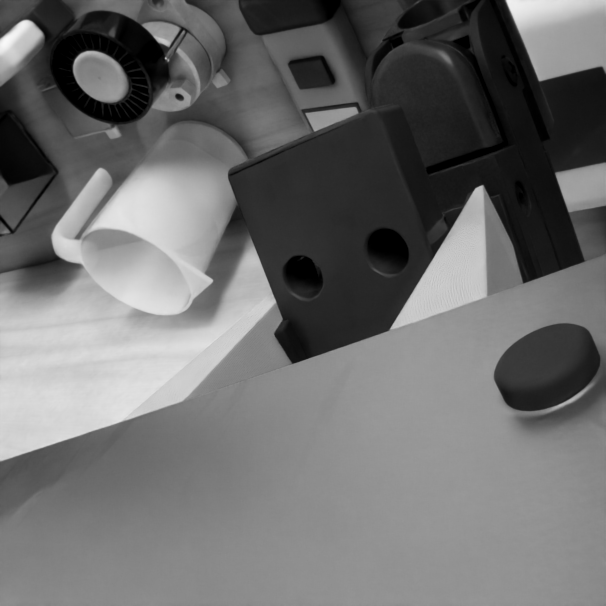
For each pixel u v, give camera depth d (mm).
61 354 672
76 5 536
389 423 51
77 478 70
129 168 661
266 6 455
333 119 512
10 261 851
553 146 360
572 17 305
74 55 478
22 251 826
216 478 56
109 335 649
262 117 569
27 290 802
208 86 561
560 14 307
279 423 59
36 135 666
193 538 50
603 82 323
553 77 331
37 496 71
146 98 494
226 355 126
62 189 715
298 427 57
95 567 53
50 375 658
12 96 636
